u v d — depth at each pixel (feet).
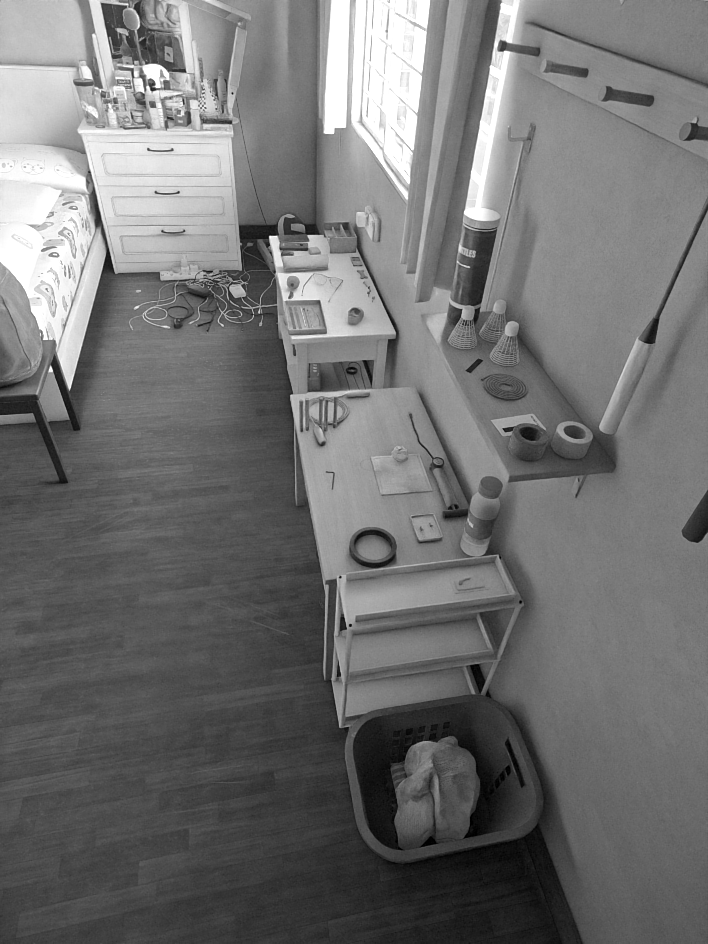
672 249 2.843
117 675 5.976
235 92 11.529
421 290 4.991
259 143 12.860
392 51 7.291
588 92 3.297
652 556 3.178
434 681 5.811
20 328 6.752
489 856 4.997
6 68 11.108
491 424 3.631
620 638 3.531
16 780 5.232
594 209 3.413
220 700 5.842
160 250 12.330
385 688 5.729
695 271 2.715
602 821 3.927
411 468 5.928
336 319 7.886
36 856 4.833
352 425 6.400
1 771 5.279
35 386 7.030
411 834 4.619
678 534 2.970
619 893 3.815
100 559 7.015
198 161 11.364
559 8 3.598
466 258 4.152
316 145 13.088
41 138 11.916
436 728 5.756
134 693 5.849
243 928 4.562
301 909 4.665
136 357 10.190
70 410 8.443
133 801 5.154
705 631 2.853
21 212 9.547
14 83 11.271
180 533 7.372
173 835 4.983
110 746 5.475
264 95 12.294
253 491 7.978
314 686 5.999
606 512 3.552
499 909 4.738
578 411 3.750
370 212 8.359
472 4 3.768
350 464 5.937
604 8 3.194
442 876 4.875
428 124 4.647
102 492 7.813
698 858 3.061
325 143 11.944
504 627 5.211
